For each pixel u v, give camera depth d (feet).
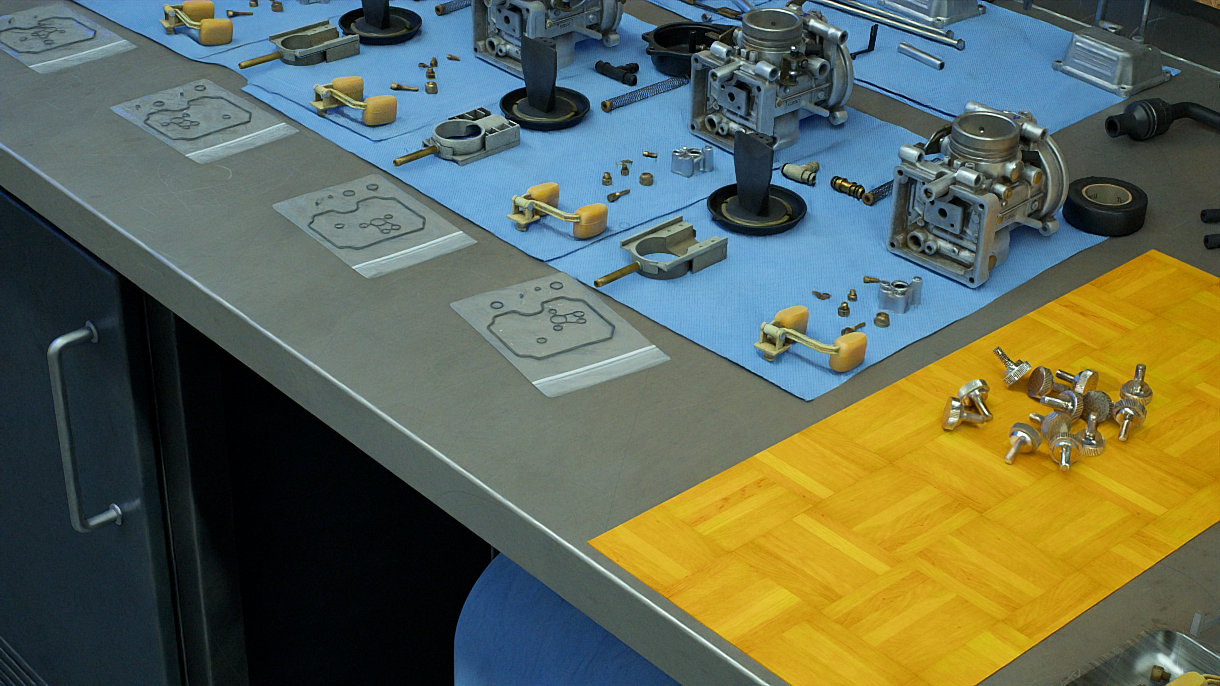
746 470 3.785
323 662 6.064
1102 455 3.858
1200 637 3.391
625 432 3.894
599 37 5.456
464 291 4.361
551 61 5.020
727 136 5.016
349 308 4.285
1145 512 3.697
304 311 4.270
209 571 5.401
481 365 4.097
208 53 5.461
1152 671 3.258
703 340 4.201
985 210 4.299
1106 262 4.546
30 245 5.312
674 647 3.421
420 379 4.045
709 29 5.515
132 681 5.839
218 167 4.861
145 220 4.613
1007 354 4.177
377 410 3.945
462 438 3.863
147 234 4.554
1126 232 4.649
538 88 5.097
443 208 4.701
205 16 5.609
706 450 3.847
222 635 5.535
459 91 5.283
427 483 3.881
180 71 5.359
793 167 4.852
